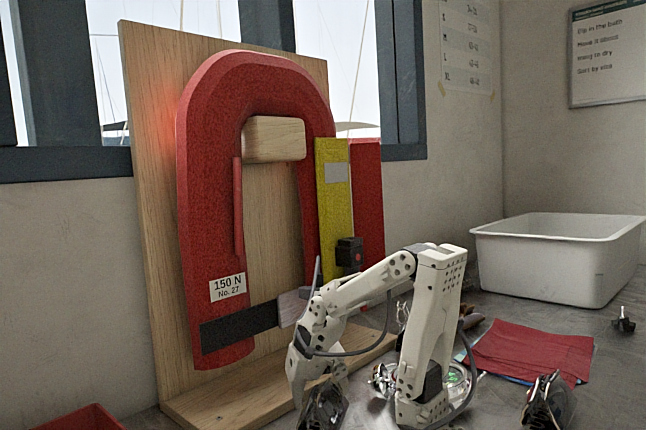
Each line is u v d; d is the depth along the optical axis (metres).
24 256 0.526
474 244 1.441
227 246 0.610
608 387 0.617
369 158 0.798
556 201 1.482
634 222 1.057
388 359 0.750
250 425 0.559
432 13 1.201
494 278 1.066
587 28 1.352
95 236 0.584
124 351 0.616
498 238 1.038
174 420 0.600
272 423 0.581
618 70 1.309
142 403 0.638
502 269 1.046
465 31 1.346
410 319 0.384
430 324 0.371
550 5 1.422
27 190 0.526
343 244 0.738
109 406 0.604
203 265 0.590
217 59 0.606
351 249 0.729
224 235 0.605
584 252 0.907
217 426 0.552
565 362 0.674
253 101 0.641
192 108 0.576
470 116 1.391
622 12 1.285
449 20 1.270
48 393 0.549
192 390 0.649
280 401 0.602
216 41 0.665
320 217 0.738
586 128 1.393
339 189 0.760
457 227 1.348
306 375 0.503
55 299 0.552
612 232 1.199
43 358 0.544
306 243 0.758
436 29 1.220
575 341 0.737
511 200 1.589
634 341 0.758
